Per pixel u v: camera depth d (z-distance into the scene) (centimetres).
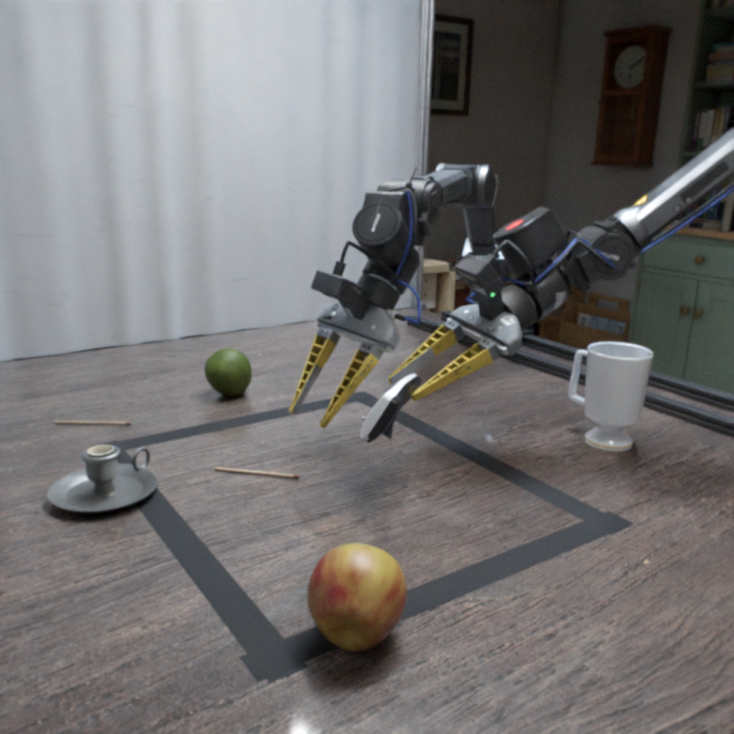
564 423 102.9
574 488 83.3
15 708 49.8
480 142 399.8
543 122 424.4
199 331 145.5
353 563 54.3
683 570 67.6
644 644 57.4
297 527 73.6
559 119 420.9
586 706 50.9
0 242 121.7
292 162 147.5
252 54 136.9
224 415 103.2
